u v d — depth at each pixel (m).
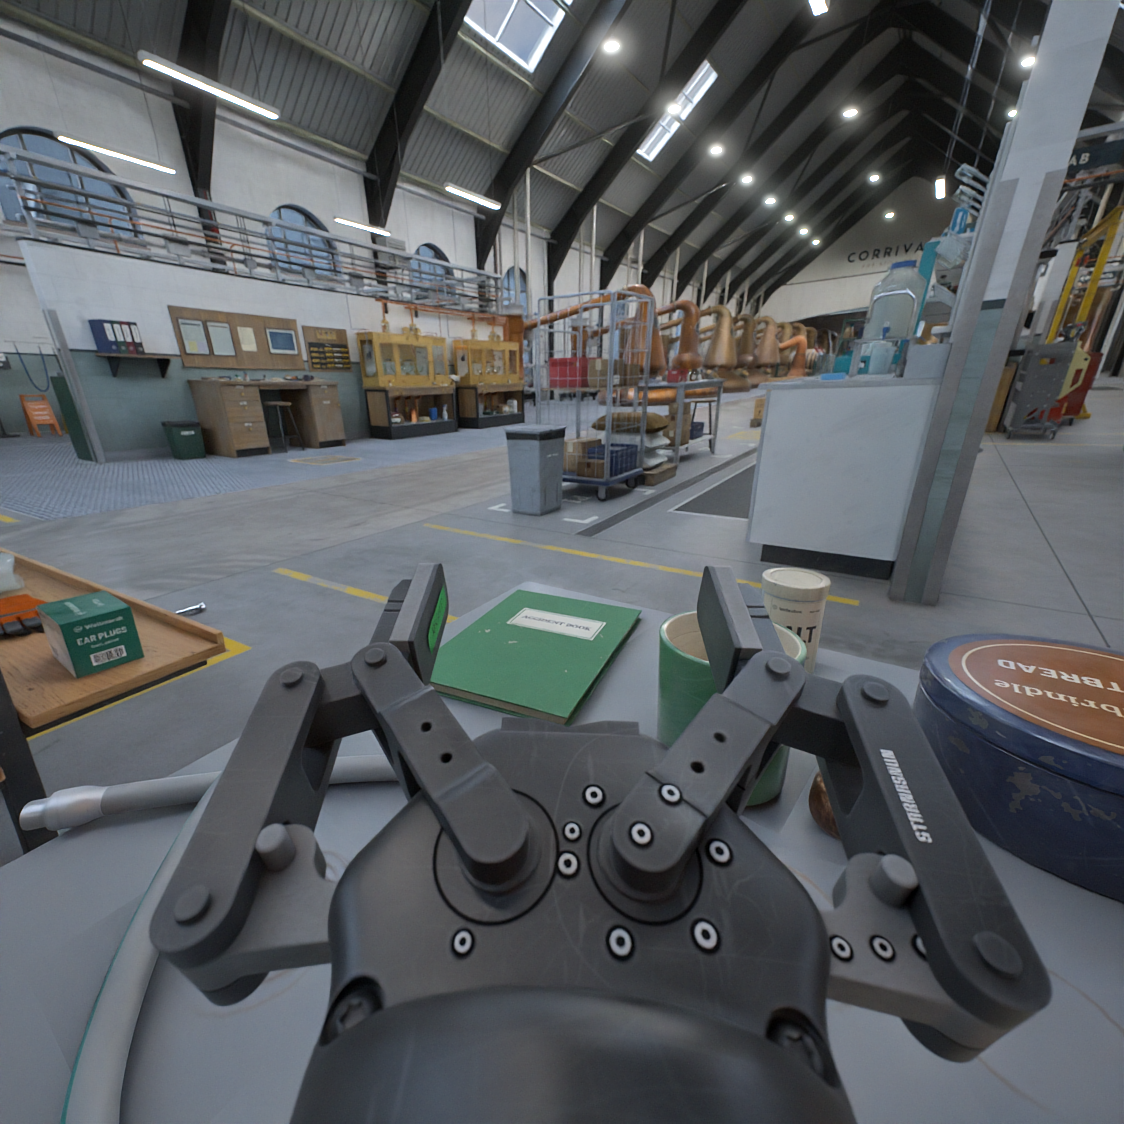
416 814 0.108
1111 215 8.379
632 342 16.746
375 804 0.343
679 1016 0.065
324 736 0.141
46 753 1.610
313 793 0.130
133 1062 0.230
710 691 0.310
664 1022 0.064
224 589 2.735
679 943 0.090
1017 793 0.303
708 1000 0.085
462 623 0.581
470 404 10.547
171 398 6.860
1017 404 6.966
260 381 6.958
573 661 0.476
